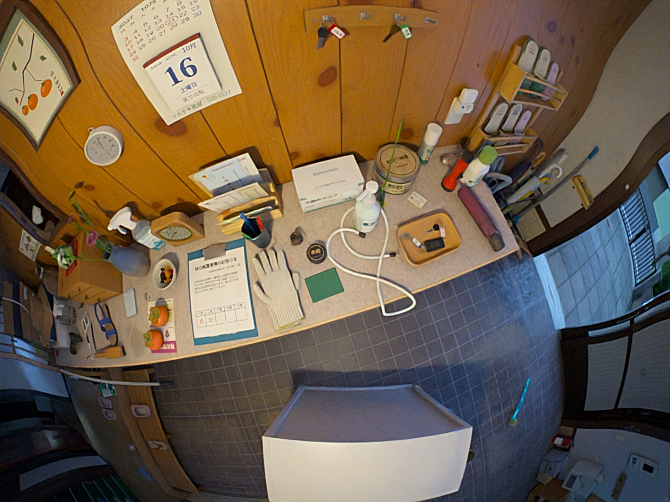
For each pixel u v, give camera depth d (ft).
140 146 1.299
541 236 4.526
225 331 1.990
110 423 3.009
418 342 4.598
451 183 2.252
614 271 4.564
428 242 2.139
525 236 5.157
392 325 4.741
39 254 1.173
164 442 3.450
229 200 1.871
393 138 2.269
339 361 4.556
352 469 1.874
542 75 1.300
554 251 5.051
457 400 4.117
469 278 4.970
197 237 2.254
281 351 4.650
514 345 4.383
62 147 0.683
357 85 1.537
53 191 0.896
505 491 2.659
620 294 4.181
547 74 1.282
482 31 1.013
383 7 0.867
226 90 1.237
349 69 1.378
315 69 1.316
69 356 1.785
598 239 5.064
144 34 0.507
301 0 0.778
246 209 2.181
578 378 3.180
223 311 2.050
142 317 2.049
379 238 2.234
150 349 1.937
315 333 4.753
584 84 1.076
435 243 2.130
